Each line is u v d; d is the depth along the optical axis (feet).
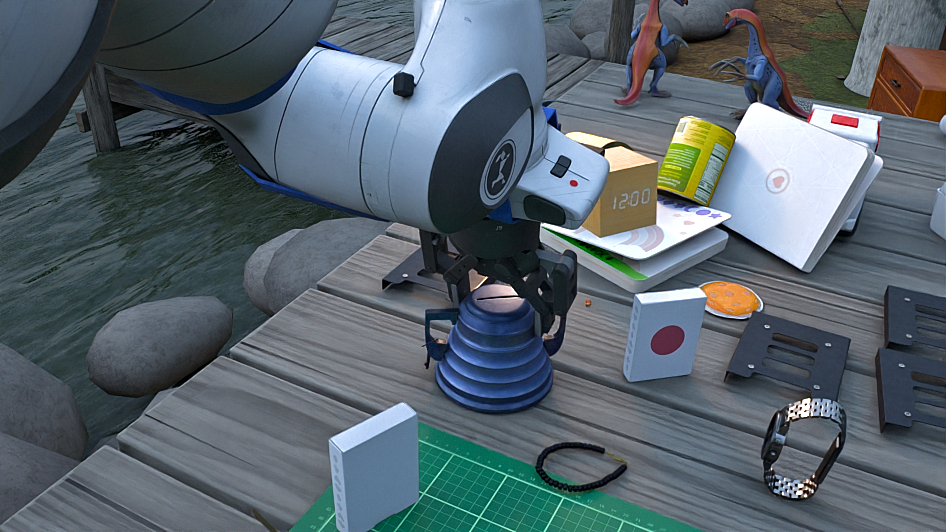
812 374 2.483
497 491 2.088
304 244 5.914
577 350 2.650
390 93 1.493
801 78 11.145
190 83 0.873
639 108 4.682
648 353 2.458
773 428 2.020
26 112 0.369
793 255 3.106
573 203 1.827
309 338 2.662
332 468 1.851
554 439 2.284
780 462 2.227
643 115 4.583
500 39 1.548
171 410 2.331
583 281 3.017
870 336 2.761
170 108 10.519
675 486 2.140
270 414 2.332
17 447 3.685
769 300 2.941
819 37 13.156
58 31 0.361
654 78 4.796
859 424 2.371
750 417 2.387
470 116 1.466
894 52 6.995
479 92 1.503
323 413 2.343
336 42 11.827
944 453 2.271
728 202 3.375
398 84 1.453
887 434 2.335
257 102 1.122
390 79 1.520
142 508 2.013
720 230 3.269
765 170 3.266
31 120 0.371
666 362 2.495
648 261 3.034
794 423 2.368
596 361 2.602
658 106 4.723
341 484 1.839
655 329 2.413
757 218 3.256
